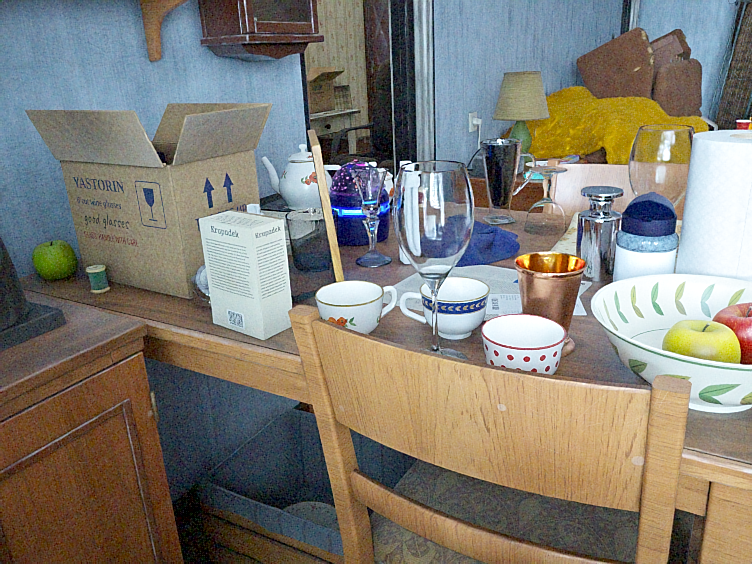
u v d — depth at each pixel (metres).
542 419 0.524
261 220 0.785
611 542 0.818
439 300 0.742
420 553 0.819
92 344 0.739
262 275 0.778
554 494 0.568
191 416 1.550
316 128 3.914
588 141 2.948
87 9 1.166
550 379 0.505
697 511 0.618
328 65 4.731
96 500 0.775
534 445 0.544
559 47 3.941
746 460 0.529
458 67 2.650
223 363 0.915
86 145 0.935
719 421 0.585
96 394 0.754
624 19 6.296
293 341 0.793
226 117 0.906
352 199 1.146
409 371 0.569
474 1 2.700
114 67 1.231
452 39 2.560
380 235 1.185
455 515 0.879
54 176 1.154
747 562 0.600
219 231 0.790
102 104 1.220
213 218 0.807
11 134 1.077
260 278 0.776
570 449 0.531
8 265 0.752
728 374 0.529
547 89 3.838
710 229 0.731
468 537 0.655
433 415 0.584
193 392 1.544
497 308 0.861
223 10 1.360
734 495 0.585
